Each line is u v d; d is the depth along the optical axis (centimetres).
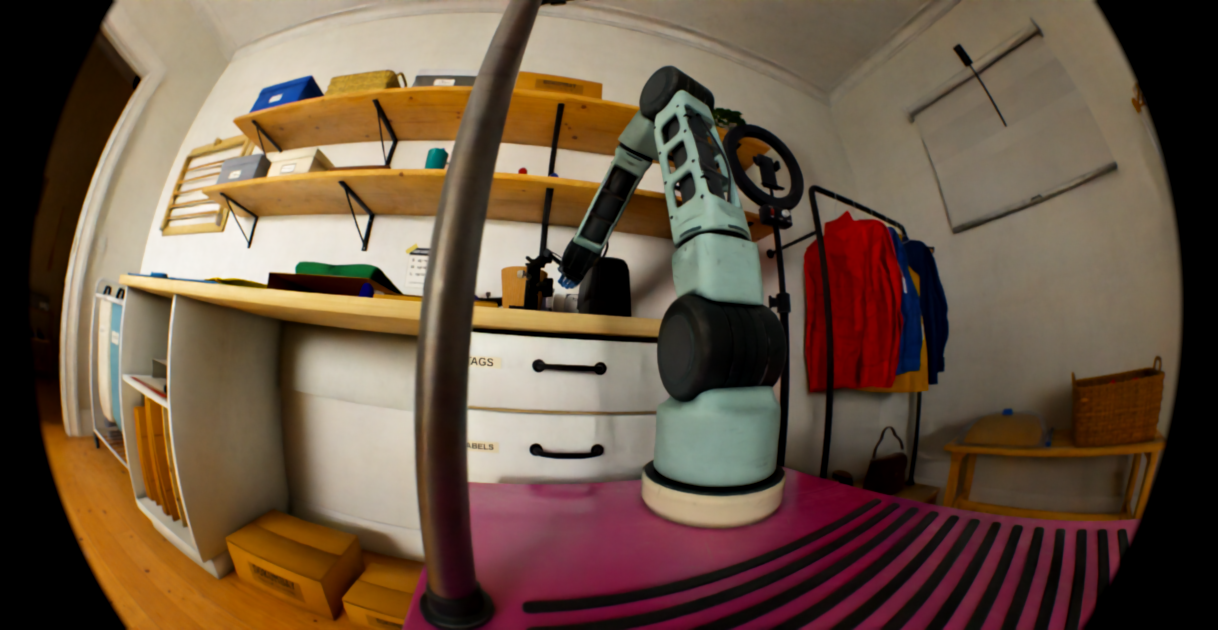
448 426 15.7
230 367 55.3
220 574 24.8
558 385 51.8
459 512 15.2
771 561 20.6
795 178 89.9
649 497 34.5
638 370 55.1
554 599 17.3
